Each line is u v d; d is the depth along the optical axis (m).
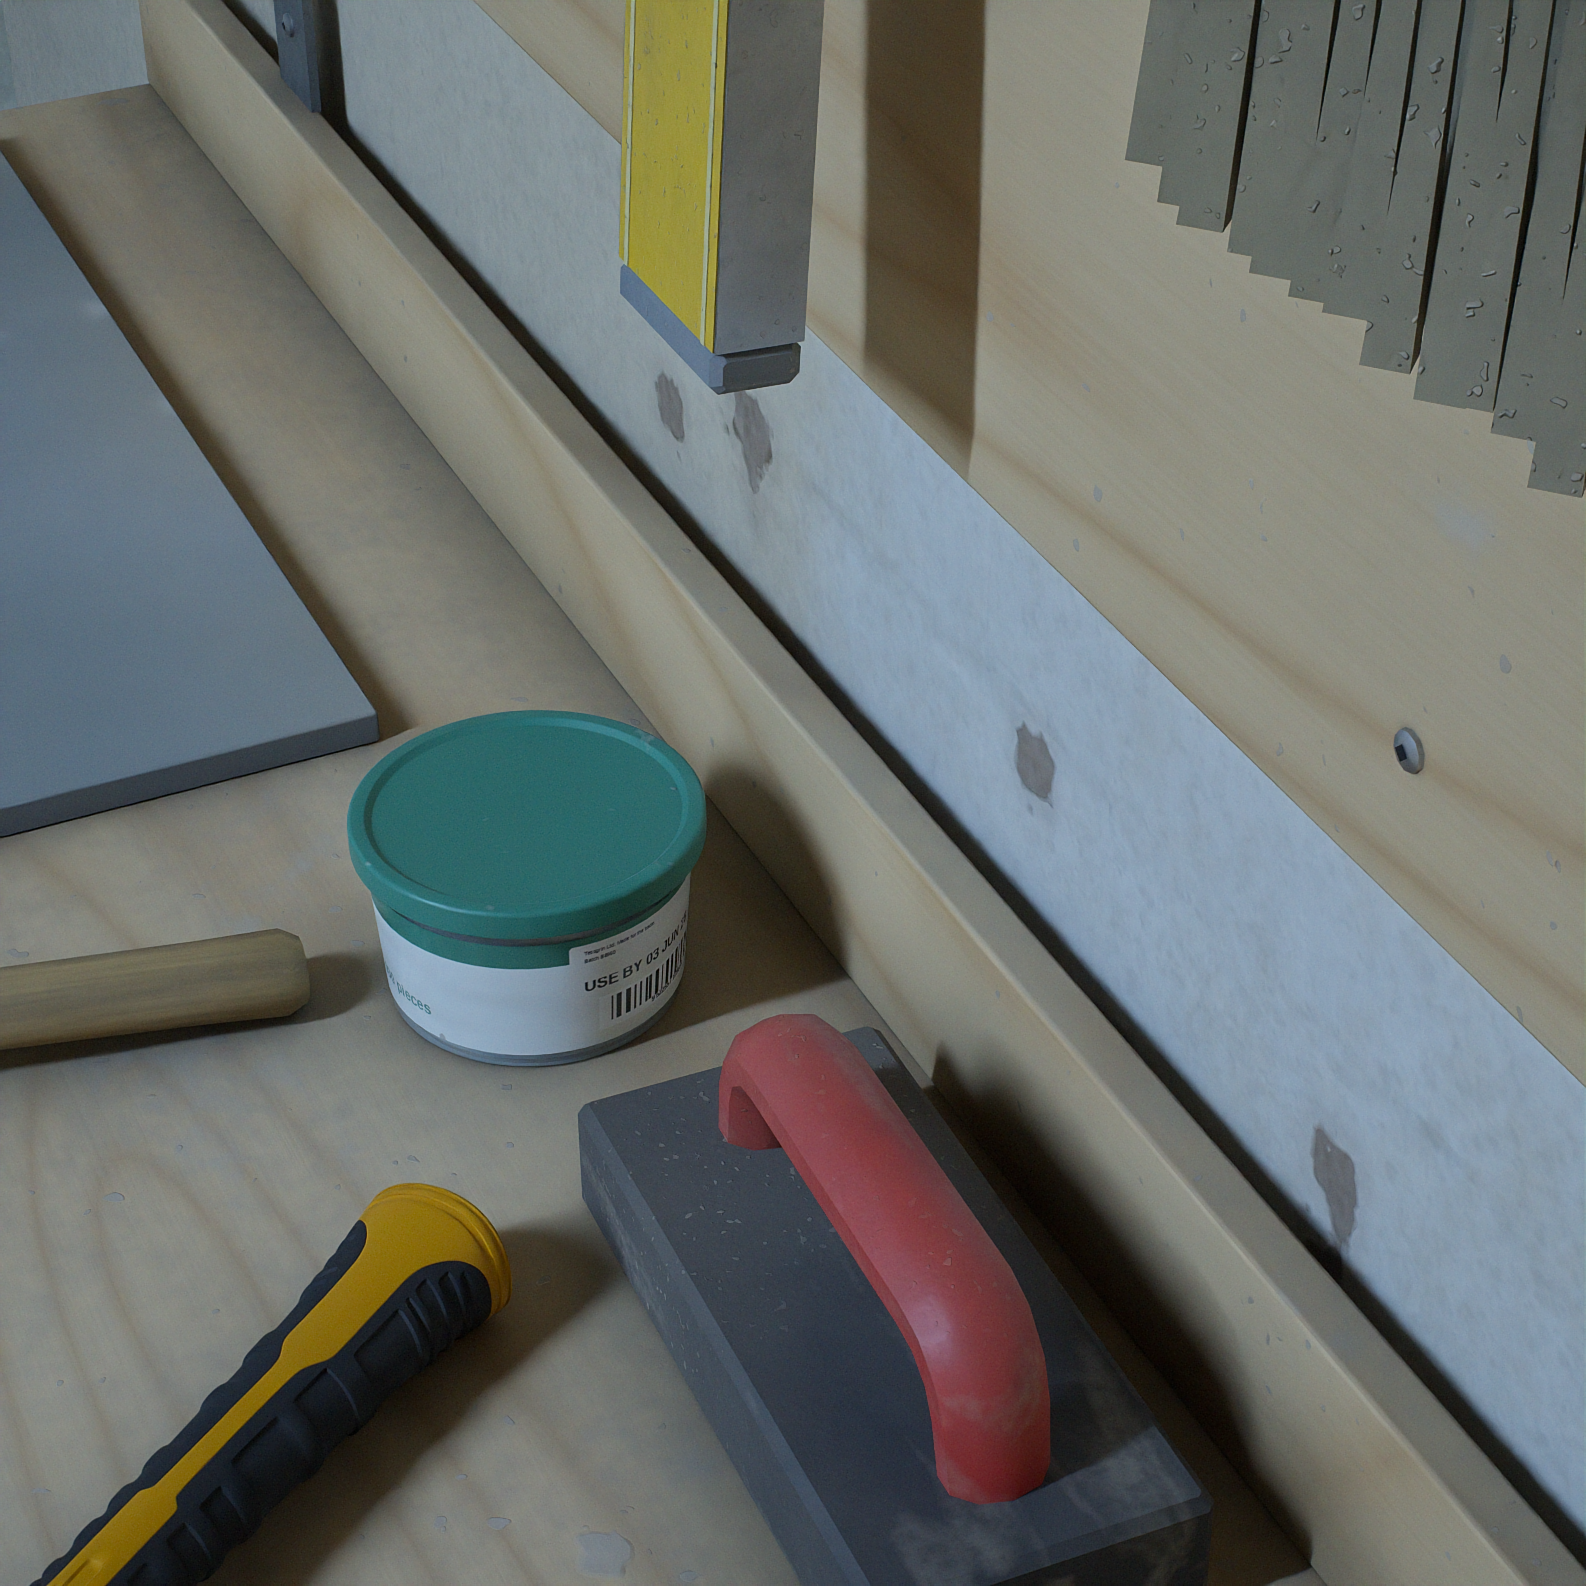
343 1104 1.003
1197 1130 0.884
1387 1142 0.824
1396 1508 0.804
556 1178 0.976
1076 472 0.831
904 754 1.039
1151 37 0.617
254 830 1.115
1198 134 0.604
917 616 1.004
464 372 1.257
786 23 0.789
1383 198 0.564
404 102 1.338
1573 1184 0.751
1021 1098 0.949
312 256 1.410
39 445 1.298
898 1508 0.824
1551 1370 0.780
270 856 1.103
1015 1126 0.958
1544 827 0.682
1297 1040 0.853
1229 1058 0.890
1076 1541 0.816
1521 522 0.662
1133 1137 0.888
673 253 0.838
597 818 1.014
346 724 1.146
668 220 0.837
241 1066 1.017
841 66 0.897
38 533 1.245
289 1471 0.854
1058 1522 0.820
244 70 1.439
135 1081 1.012
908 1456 0.838
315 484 1.297
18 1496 0.878
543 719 1.054
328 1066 1.017
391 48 1.336
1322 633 0.743
